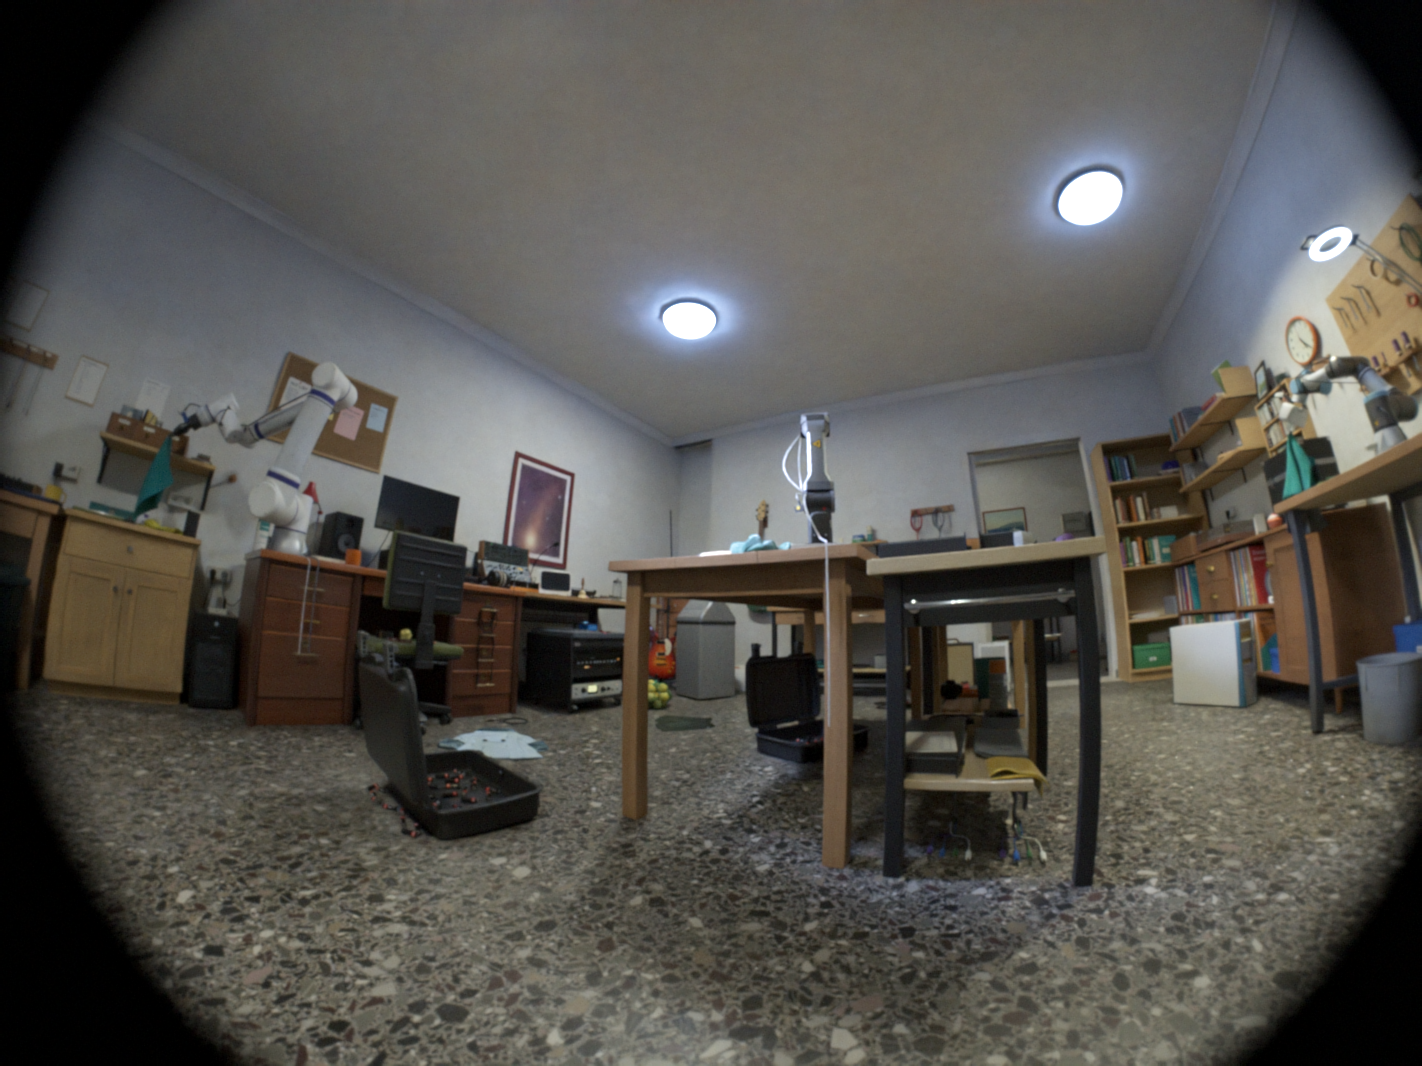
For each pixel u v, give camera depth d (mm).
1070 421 3568
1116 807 928
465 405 3227
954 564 922
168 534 1191
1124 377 3380
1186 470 2628
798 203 2305
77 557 837
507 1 1162
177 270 1403
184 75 888
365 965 396
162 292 1345
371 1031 284
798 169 2082
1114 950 428
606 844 991
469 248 2500
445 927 549
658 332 3528
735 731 2366
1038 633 1432
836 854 898
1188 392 2705
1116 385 3408
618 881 817
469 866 774
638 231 2506
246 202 1682
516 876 775
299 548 1576
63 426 934
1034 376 3799
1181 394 2826
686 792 1418
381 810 929
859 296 3065
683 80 1605
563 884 775
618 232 2505
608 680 3007
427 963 448
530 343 3595
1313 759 728
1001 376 3927
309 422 1553
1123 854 696
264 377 1918
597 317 3312
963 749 980
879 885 795
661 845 1012
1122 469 3067
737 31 1387
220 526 1664
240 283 1746
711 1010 452
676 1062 350
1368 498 939
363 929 473
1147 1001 303
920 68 1478
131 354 1231
